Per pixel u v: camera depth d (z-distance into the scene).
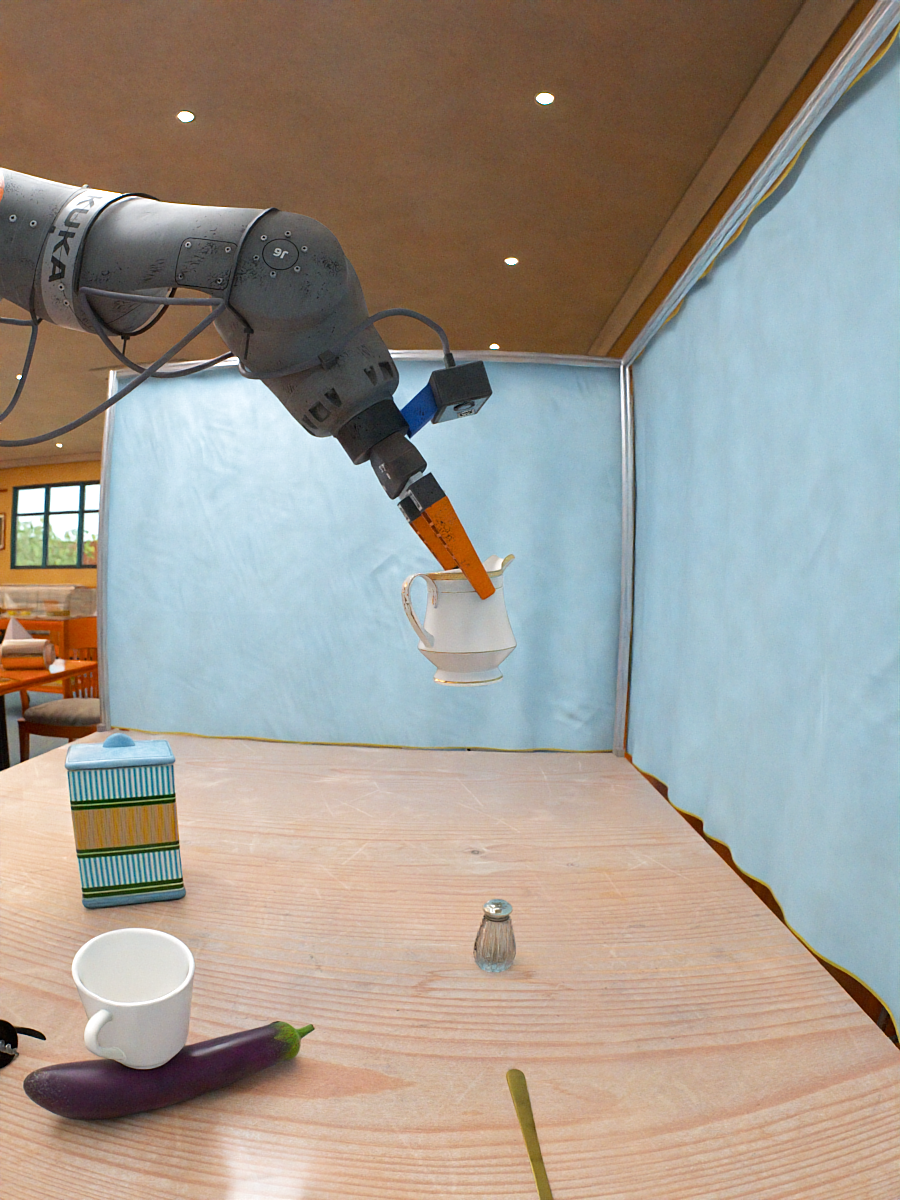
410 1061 0.419
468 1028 0.462
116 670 1.454
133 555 1.435
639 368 1.280
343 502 1.395
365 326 0.448
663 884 0.722
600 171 2.219
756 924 0.599
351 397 0.468
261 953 0.566
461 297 3.634
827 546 0.591
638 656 1.325
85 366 4.573
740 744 0.811
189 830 0.870
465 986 0.525
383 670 1.419
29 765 1.095
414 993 0.513
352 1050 0.430
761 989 0.478
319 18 1.404
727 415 0.831
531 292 3.508
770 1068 0.371
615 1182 0.287
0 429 6.244
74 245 0.405
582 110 1.833
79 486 8.056
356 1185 0.292
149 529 1.422
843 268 0.488
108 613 1.444
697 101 1.671
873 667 0.488
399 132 2.039
